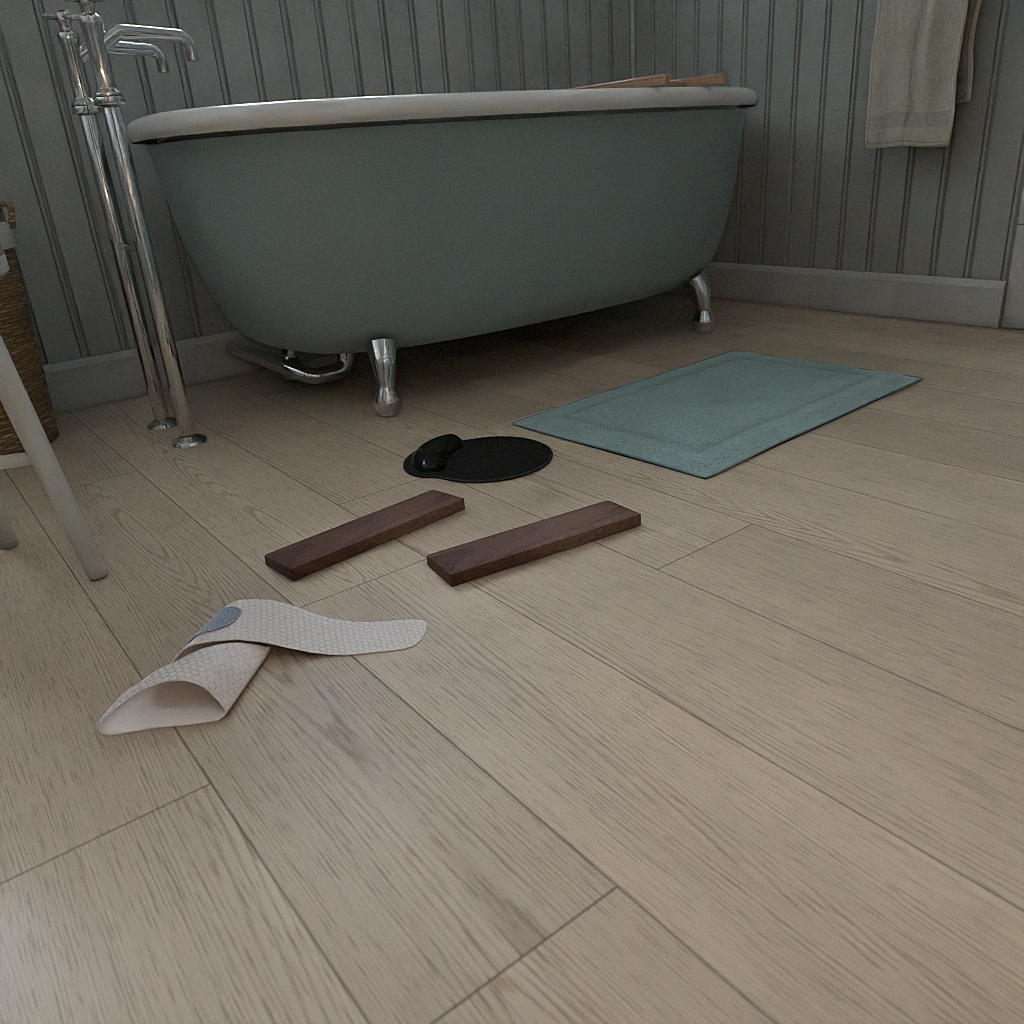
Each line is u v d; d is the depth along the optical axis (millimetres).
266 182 1530
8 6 1733
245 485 1448
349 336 1718
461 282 1750
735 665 854
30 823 714
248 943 587
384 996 543
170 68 1945
